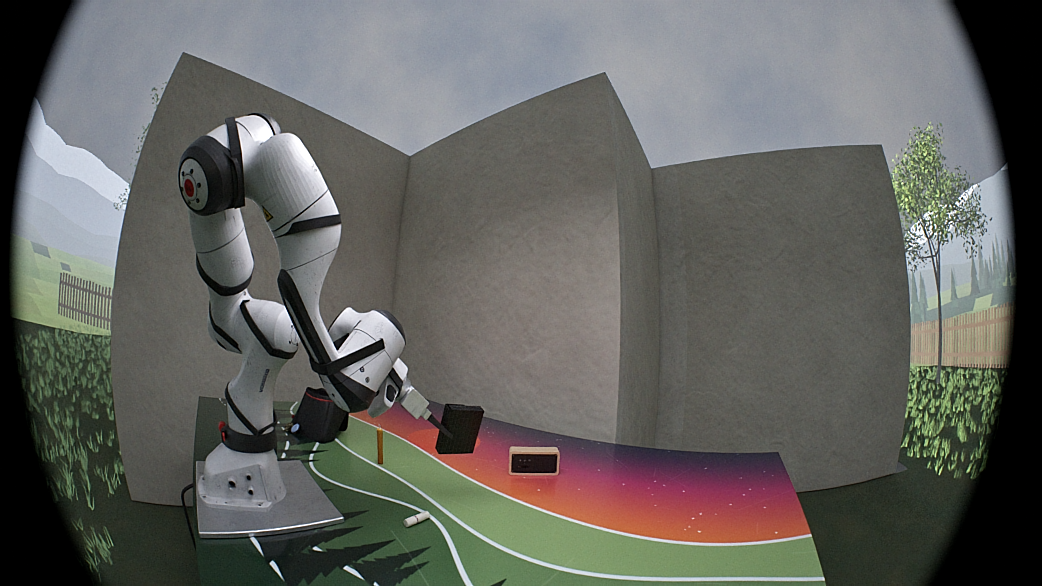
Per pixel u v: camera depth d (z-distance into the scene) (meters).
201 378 1.170
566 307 1.580
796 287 1.776
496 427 1.337
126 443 0.593
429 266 2.251
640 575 0.373
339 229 0.436
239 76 1.348
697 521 0.499
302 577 0.283
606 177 1.549
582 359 1.487
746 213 2.096
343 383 0.439
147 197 0.891
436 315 2.131
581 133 1.671
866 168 1.367
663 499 0.632
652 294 2.165
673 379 2.288
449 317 2.054
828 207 1.632
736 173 2.171
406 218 2.528
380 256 2.390
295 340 0.513
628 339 1.526
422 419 1.355
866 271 1.363
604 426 1.363
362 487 0.642
